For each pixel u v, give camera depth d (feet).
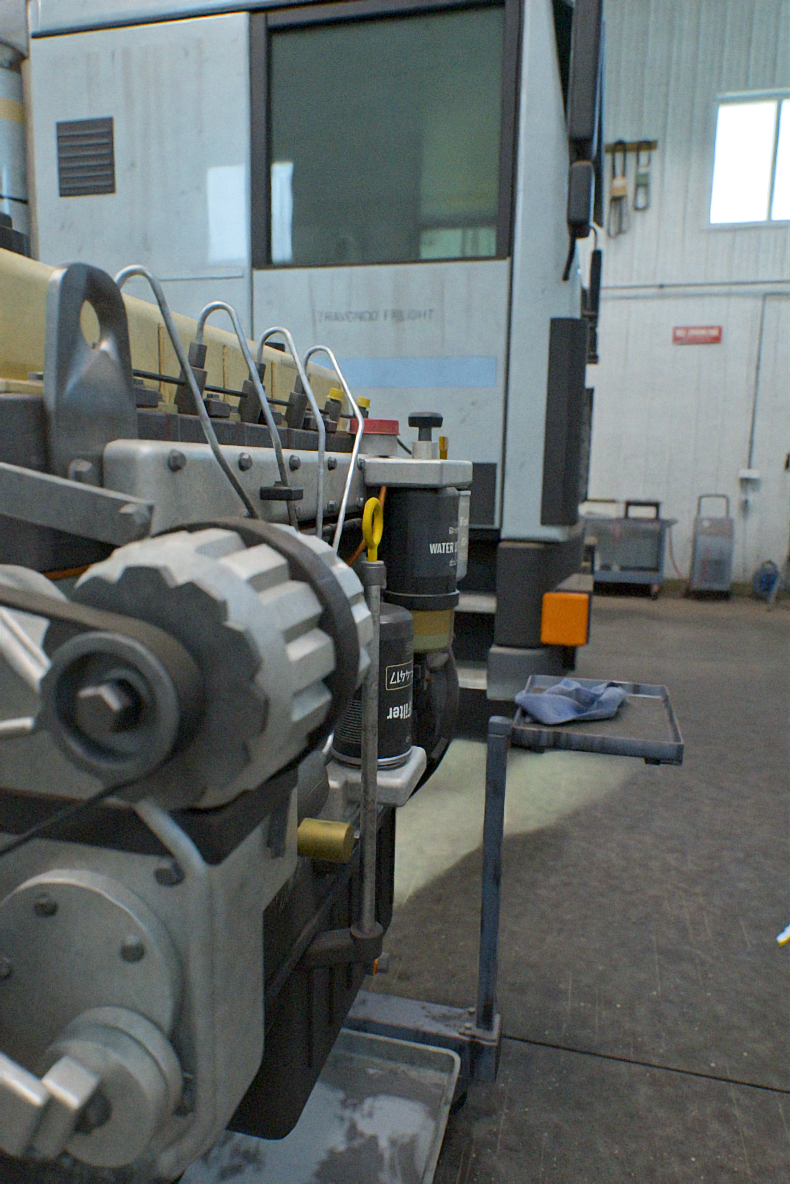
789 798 10.004
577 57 7.252
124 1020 1.413
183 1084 1.495
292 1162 4.116
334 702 1.458
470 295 8.742
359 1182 4.009
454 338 8.855
